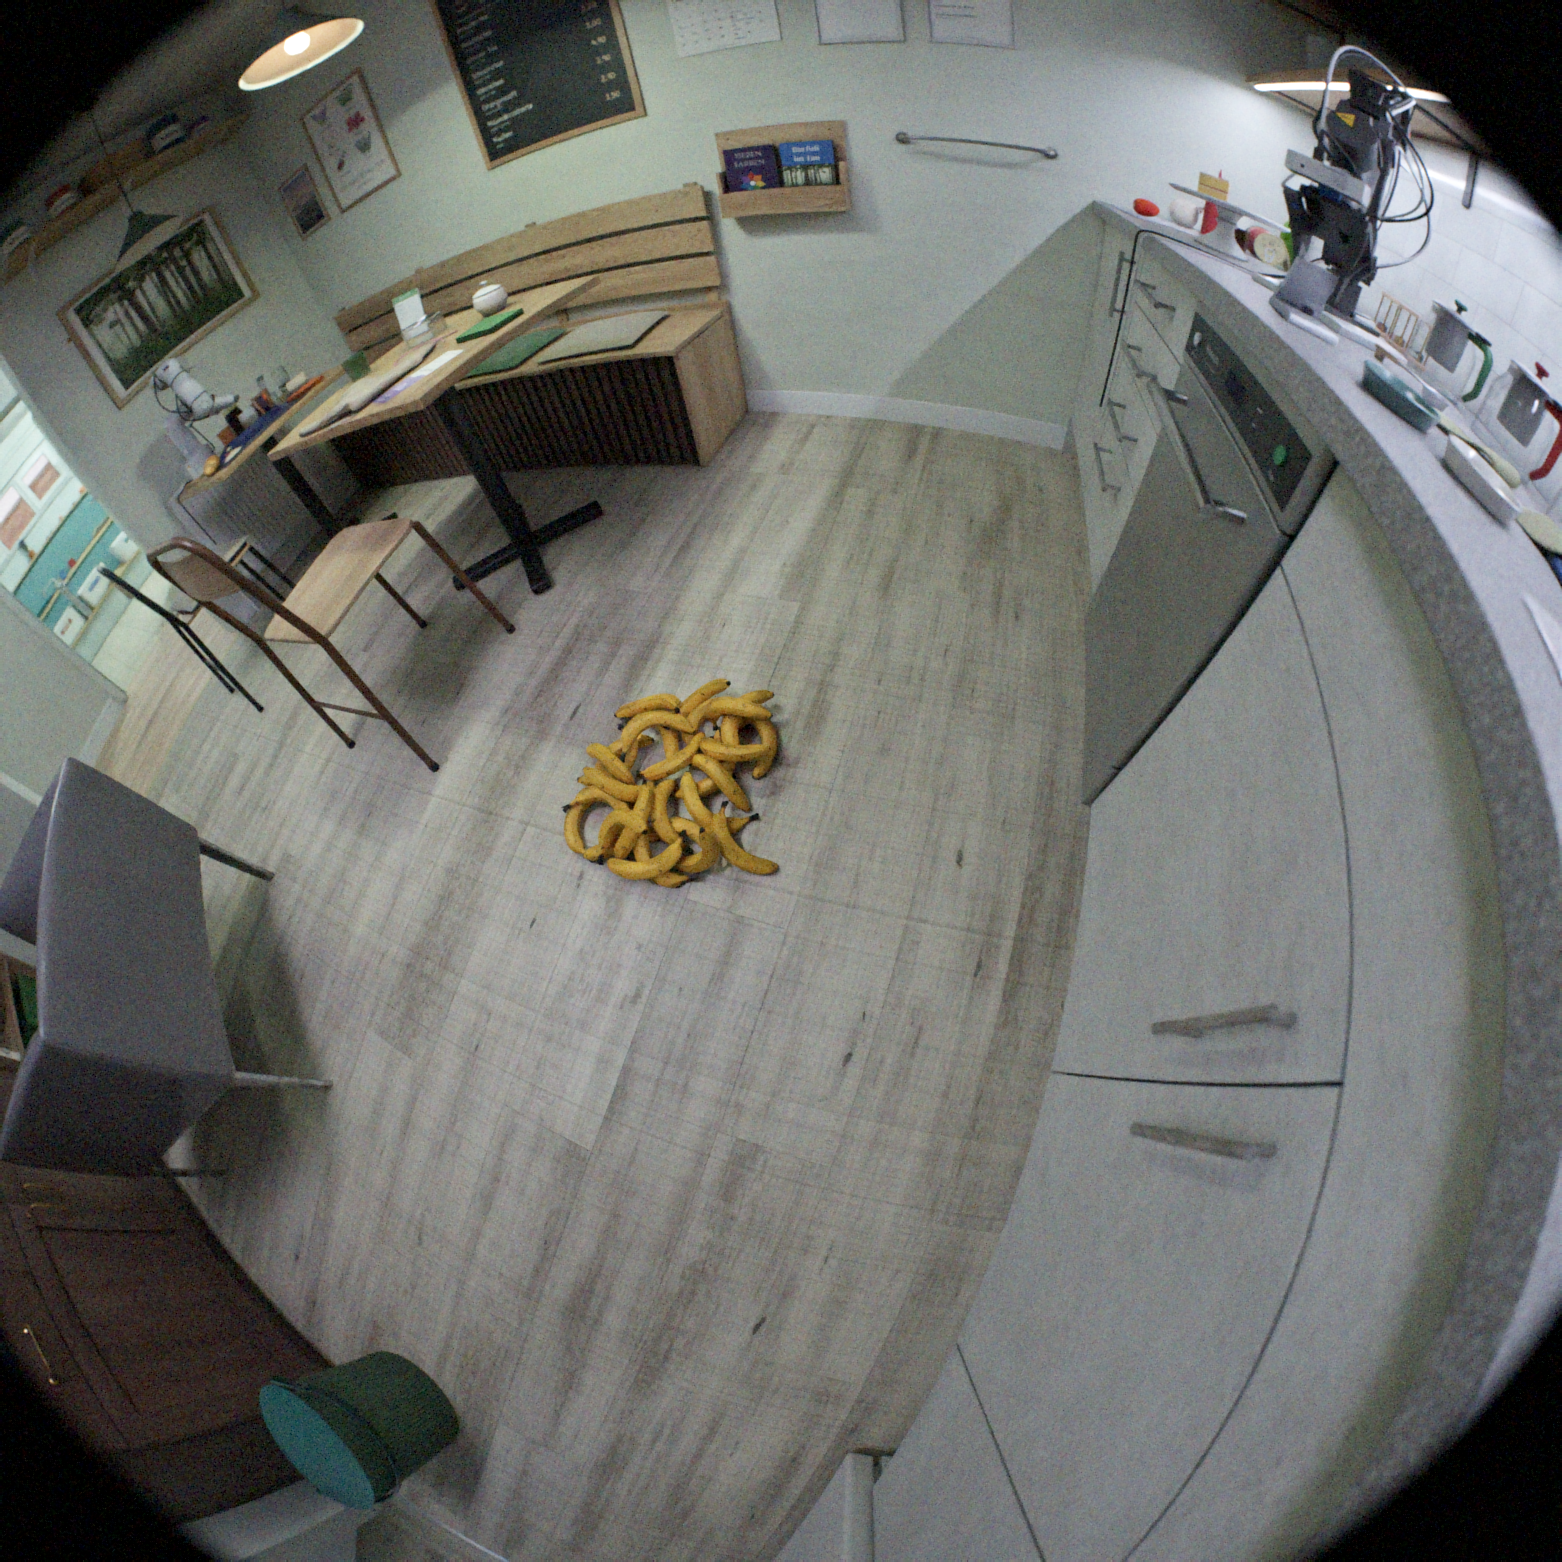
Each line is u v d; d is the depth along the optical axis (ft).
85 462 2.655
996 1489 0.644
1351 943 0.714
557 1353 2.076
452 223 3.924
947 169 2.809
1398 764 0.656
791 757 3.752
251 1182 2.583
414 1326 2.111
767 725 3.722
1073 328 3.823
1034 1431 0.761
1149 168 1.998
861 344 4.863
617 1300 2.270
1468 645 0.392
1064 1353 0.943
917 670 3.944
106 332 1.954
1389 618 0.689
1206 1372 0.448
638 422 5.201
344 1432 0.976
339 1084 3.004
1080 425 4.178
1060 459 5.025
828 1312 2.151
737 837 3.542
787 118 2.665
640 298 4.884
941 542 4.541
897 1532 0.755
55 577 7.523
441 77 1.942
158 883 2.346
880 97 2.285
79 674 5.193
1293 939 0.915
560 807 3.814
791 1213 2.471
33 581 6.641
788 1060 2.884
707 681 4.138
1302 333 0.873
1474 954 0.366
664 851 3.363
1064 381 4.389
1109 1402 0.623
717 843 3.186
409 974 3.363
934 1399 1.430
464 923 3.497
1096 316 3.398
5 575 5.434
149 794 4.900
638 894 3.450
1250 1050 0.937
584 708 4.187
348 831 4.000
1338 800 0.853
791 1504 1.393
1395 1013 0.518
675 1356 2.067
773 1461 1.614
